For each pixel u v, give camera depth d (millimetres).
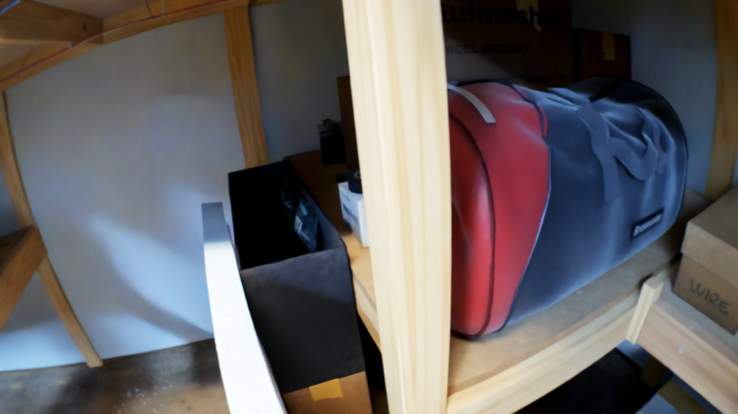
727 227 300
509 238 292
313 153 1013
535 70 582
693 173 619
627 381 816
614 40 638
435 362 263
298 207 706
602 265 363
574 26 835
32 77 660
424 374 264
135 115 841
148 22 751
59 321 910
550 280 325
